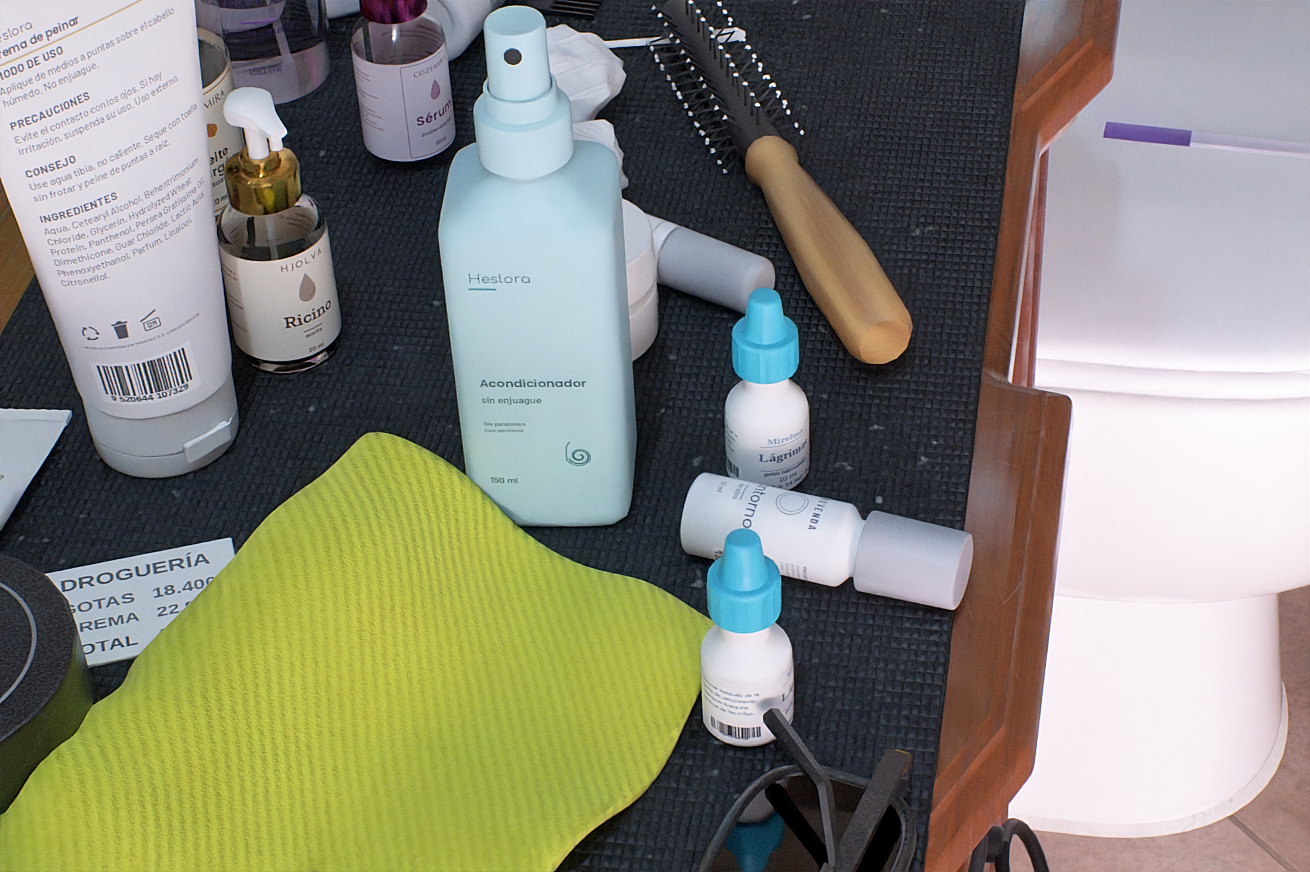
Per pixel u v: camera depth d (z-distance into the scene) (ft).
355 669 2.264
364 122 2.890
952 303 2.695
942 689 2.283
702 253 2.676
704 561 2.419
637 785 2.194
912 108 2.968
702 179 2.881
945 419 2.556
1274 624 5.203
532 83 2.209
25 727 2.079
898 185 2.856
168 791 2.131
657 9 3.000
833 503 2.364
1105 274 4.328
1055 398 2.612
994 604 2.374
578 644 2.316
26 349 2.705
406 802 2.188
